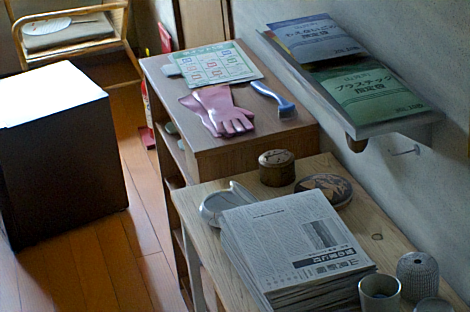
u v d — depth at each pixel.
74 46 3.962
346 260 1.504
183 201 1.892
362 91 1.479
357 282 1.504
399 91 1.467
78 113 3.074
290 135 2.038
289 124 2.051
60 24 4.121
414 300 1.512
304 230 1.595
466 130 1.364
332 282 1.479
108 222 3.299
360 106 1.436
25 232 3.154
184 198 1.902
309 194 1.700
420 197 1.594
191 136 2.047
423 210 1.595
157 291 2.899
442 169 1.479
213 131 2.047
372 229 1.730
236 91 2.239
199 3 3.027
